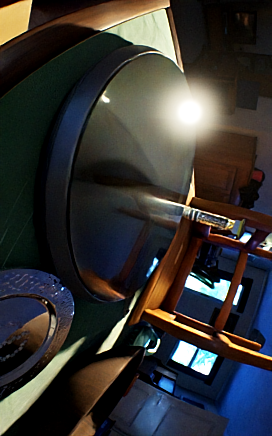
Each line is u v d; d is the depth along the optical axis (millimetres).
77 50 98
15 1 285
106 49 118
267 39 2073
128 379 286
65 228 109
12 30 327
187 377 3335
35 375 133
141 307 364
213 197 1962
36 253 124
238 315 3785
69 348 190
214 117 1752
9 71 69
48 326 148
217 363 3308
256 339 2330
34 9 458
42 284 126
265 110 1614
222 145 1612
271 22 1778
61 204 103
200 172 1733
